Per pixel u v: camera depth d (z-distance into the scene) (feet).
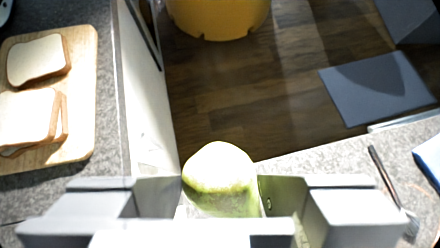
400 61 4.831
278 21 5.258
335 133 4.183
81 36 1.257
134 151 1.449
